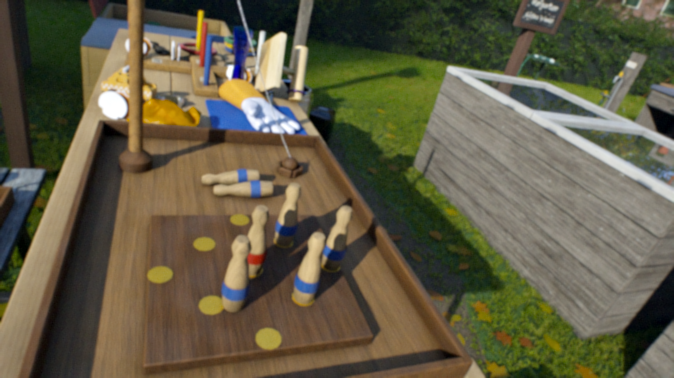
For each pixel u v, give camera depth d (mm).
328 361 522
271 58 1302
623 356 1803
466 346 1650
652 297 1831
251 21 5990
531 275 2089
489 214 2371
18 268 1488
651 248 1582
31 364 402
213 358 472
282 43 1272
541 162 2050
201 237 644
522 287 2080
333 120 2993
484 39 7381
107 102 984
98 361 454
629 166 1665
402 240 2203
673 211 1512
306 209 813
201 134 955
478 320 1799
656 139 2321
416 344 578
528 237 2112
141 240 634
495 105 2343
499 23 7326
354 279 667
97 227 637
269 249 656
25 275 551
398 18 6680
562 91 2912
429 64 6701
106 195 710
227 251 630
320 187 901
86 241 606
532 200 2095
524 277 2128
